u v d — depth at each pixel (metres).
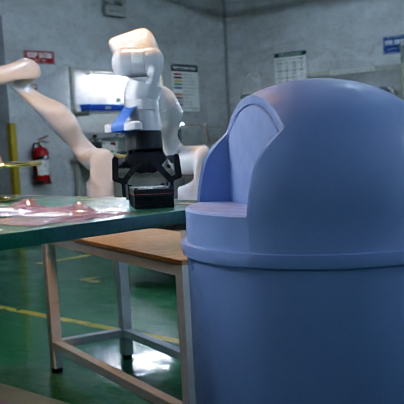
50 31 7.400
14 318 3.807
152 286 4.508
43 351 3.175
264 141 1.274
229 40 9.179
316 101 1.215
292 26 8.586
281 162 1.168
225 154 1.468
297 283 1.168
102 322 3.649
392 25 7.814
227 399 1.260
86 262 5.522
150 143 1.621
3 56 7.057
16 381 2.784
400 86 7.688
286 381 1.191
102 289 4.476
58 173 7.514
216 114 9.145
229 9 9.128
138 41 1.779
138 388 2.281
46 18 7.363
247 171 1.367
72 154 7.630
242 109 1.394
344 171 1.148
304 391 1.183
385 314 1.170
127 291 2.980
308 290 1.164
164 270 2.079
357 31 8.075
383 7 7.856
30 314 3.881
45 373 2.868
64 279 4.859
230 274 1.224
